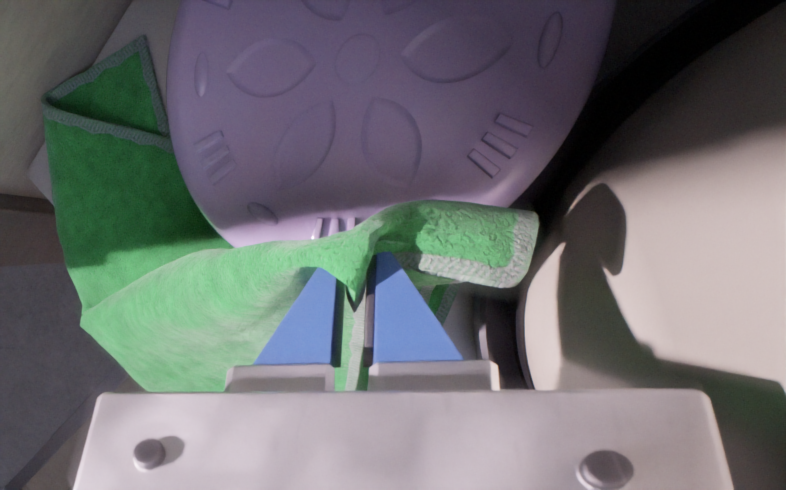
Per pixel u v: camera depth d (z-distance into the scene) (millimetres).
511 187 156
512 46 145
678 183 119
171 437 105
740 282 94
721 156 109
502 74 148
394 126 162
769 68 112
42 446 1483
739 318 93
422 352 117
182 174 191
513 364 213
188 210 252
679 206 116
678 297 109
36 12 209
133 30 240
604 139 174
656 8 179
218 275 178
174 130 185
